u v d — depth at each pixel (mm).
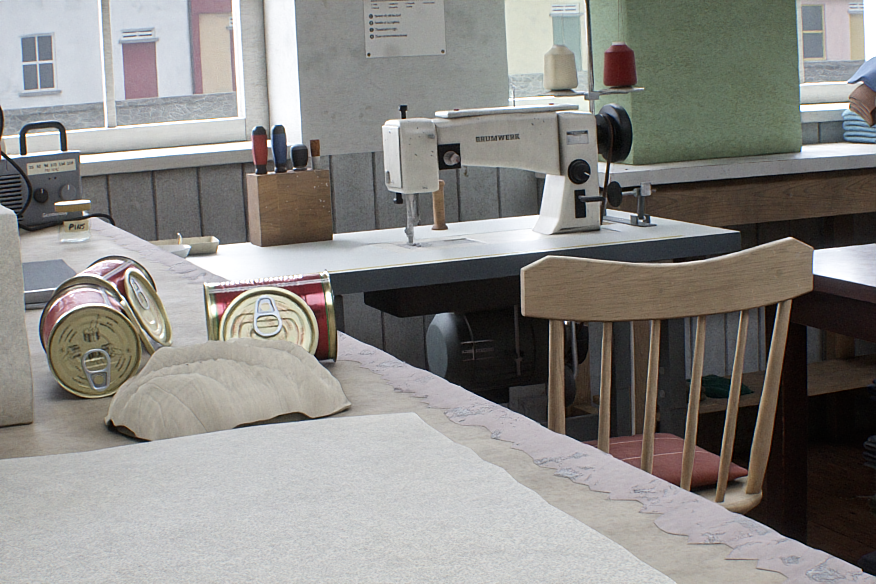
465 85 3991
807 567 865
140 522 933
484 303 3136
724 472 2461
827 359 4464
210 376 1271
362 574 841
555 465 1120
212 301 1474
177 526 922
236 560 865
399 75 3923
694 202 3823
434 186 3123
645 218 3331
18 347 1311
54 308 1470
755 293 2338
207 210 3786
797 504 3148
